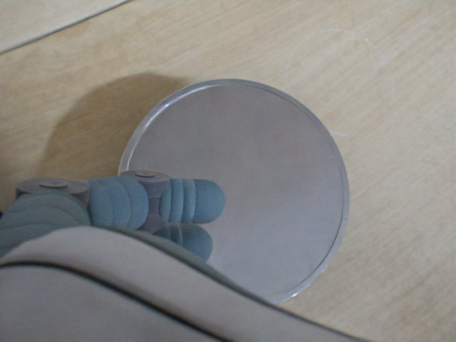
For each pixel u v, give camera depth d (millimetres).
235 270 198
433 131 293
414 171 284
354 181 275
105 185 108
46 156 245
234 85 219
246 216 204
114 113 257
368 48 299
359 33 301
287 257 203
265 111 219
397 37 305
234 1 289
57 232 53
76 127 251
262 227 205
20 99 249
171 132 207
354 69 294
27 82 252
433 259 272
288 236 206
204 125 211
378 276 263
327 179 216
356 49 297
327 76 289
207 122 212
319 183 215
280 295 198
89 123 253
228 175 207
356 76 293
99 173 247
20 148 243
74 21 267
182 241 131
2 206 235
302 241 206
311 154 218
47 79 255
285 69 284
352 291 258
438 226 277
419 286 266
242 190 207
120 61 265
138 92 263
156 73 268
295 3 297
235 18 286
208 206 122
